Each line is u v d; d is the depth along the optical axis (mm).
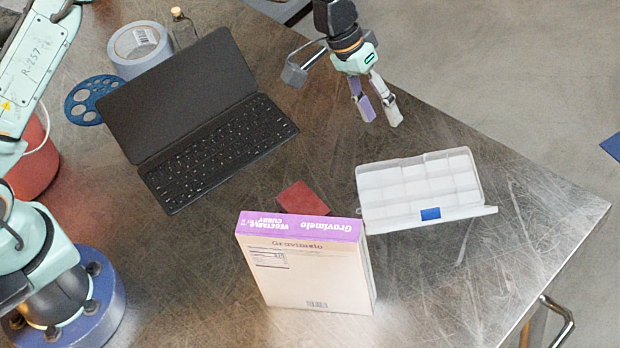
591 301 1965
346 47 960
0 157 880
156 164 1266
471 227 1109
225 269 1134
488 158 1174
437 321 1034
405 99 1268
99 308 1074
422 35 2606
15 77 856
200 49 1273
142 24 1413
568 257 1058
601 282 1991
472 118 2367
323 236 914
